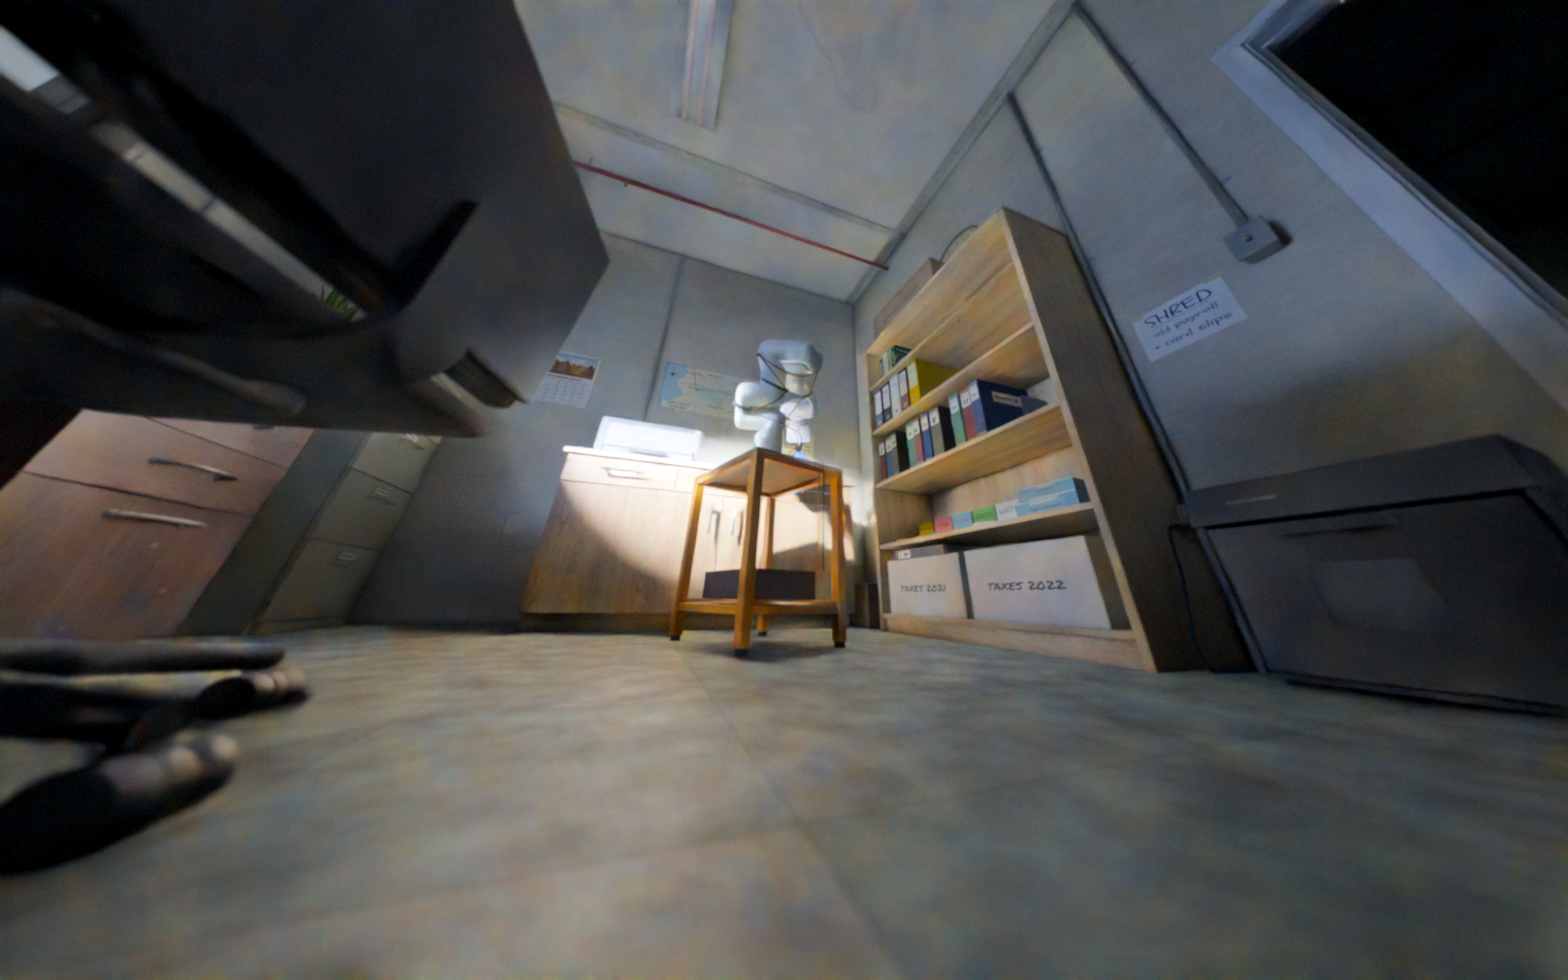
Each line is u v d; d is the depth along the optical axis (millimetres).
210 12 202
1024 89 1804
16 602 607
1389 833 218
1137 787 268
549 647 923
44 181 201
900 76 1834
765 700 479
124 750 204
